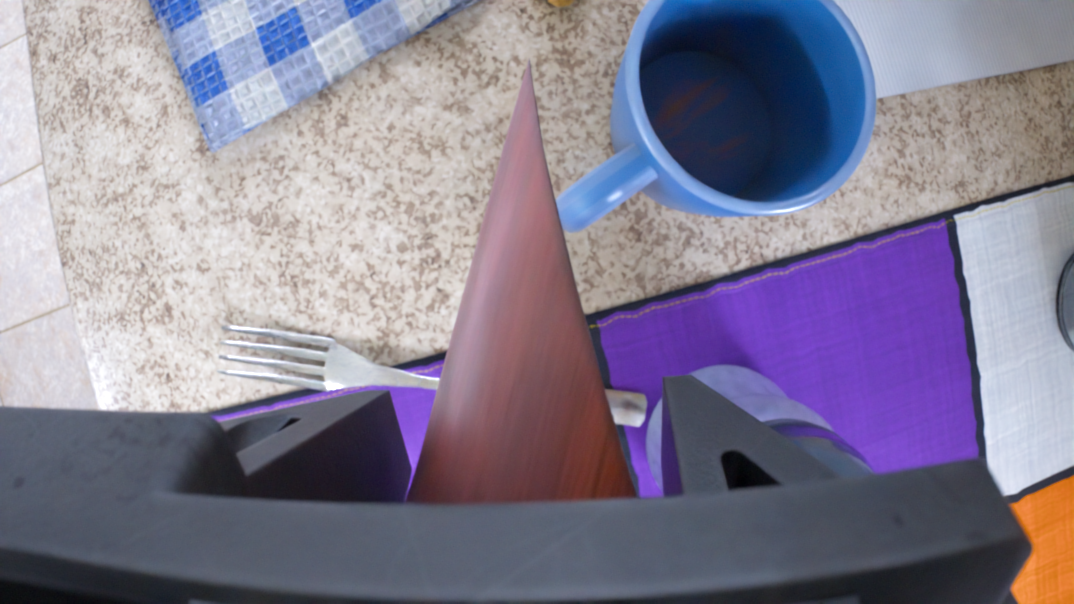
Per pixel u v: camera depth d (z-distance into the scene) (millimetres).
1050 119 280
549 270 78
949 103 282
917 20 275
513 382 77
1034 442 292
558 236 78
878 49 278
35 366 1260
